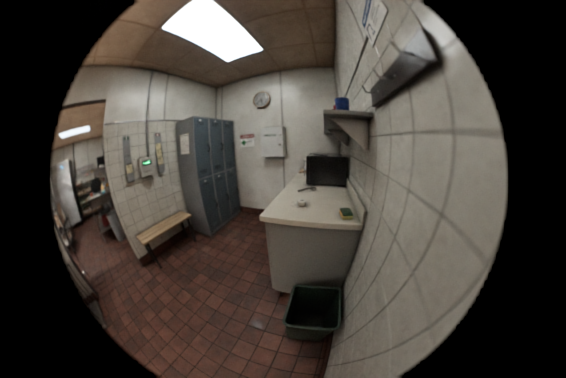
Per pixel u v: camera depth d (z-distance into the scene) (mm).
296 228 799
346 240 723
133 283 719
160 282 936
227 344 507
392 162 381
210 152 1948
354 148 1020
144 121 1136
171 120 1565
